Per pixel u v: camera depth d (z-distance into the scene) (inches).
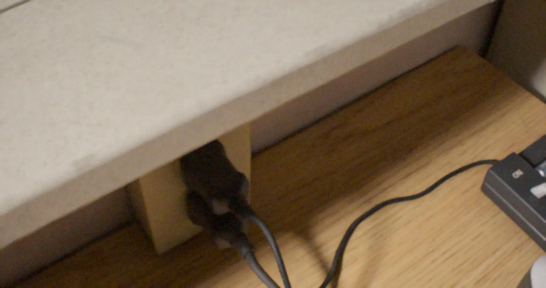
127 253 15.77
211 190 12.73
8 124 7.96
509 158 17.09
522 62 23.01
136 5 10.06
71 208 7.86
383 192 17.49
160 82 8.62
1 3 10.18
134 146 7.93
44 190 7.33
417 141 19.01
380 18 9.97
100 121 8.03
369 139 19.01
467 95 20.69
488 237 16.38
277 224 16.60
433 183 17.64
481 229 16.58
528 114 20.11
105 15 9.84
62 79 8.65
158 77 8.70
